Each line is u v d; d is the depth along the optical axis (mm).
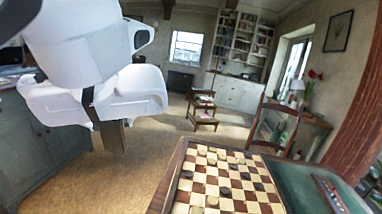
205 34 3357
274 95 1802
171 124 2218
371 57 632
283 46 2765
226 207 311
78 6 62
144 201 937
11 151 510
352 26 883
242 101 3426
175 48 3963
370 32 689
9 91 472
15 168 531
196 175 405
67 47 73
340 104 1035
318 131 1136
